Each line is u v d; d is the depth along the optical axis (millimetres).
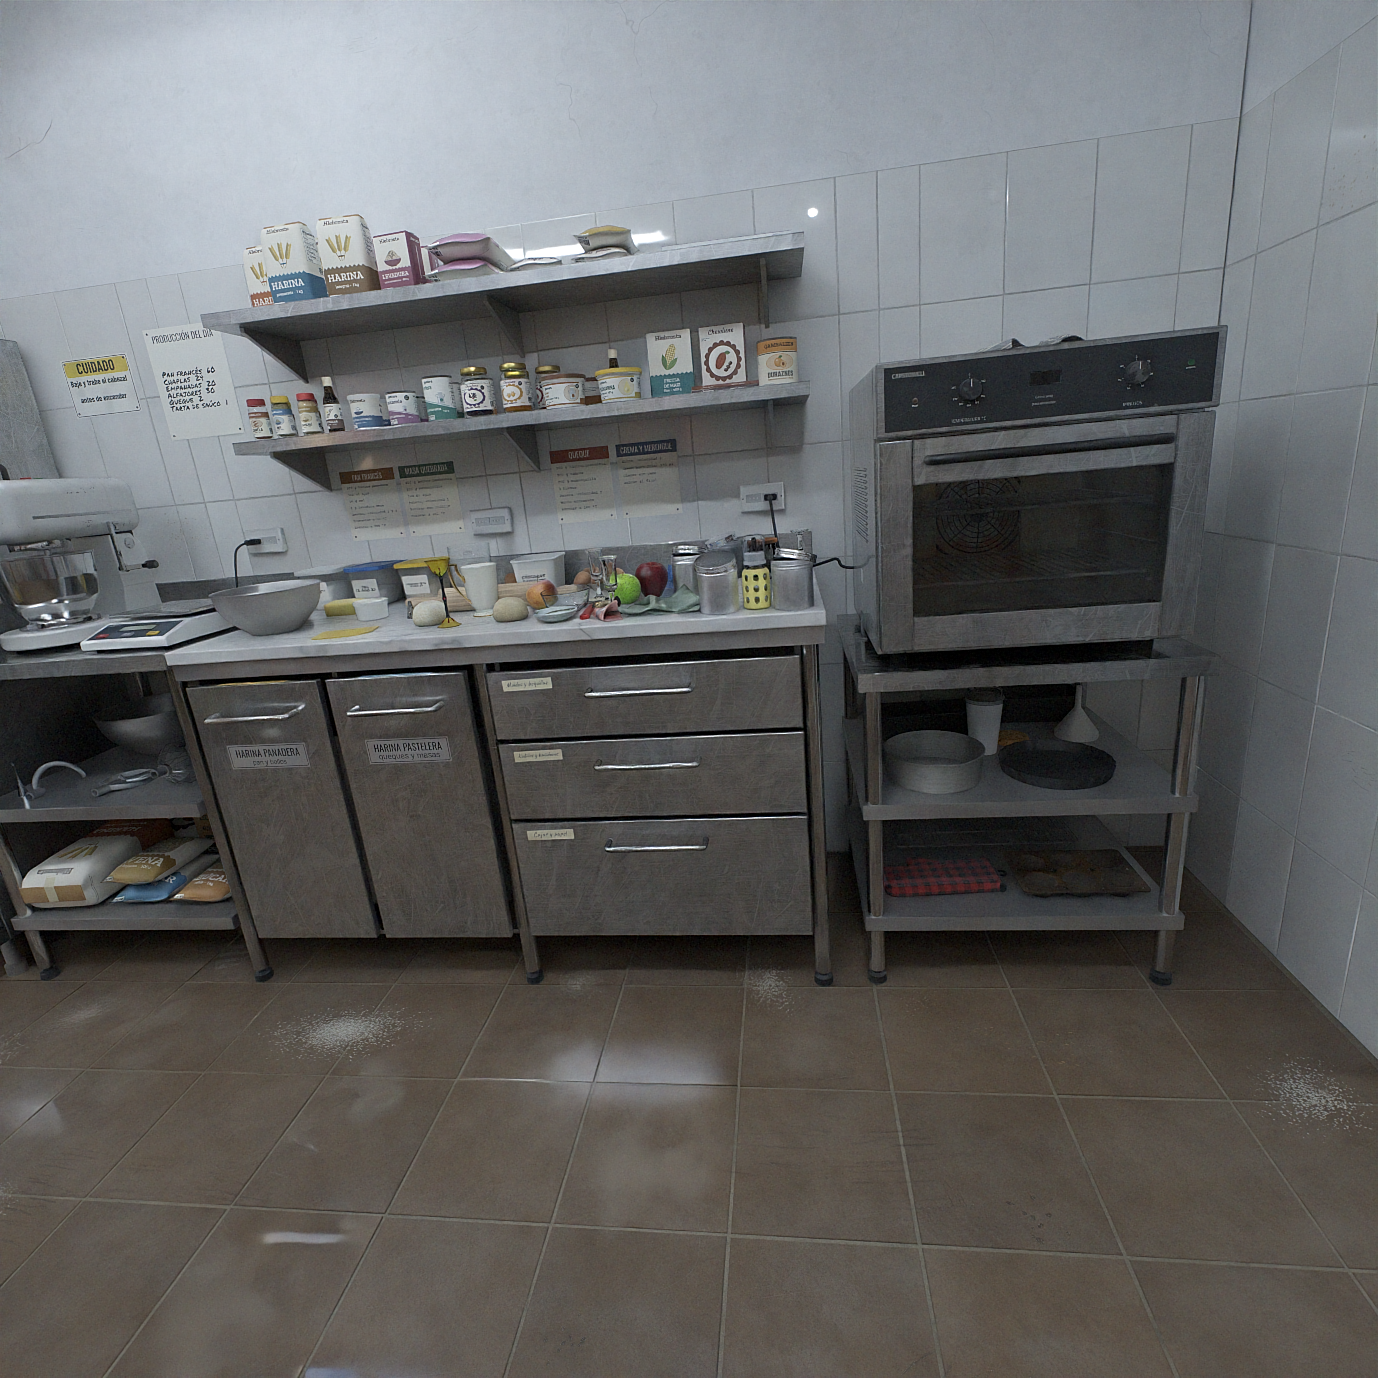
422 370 2058
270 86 1902
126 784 1944
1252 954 1721
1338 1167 1220
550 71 1816
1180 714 1486
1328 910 1522
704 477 2049
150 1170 1423
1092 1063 1465
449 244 1723
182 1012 1868
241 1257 1241
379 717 1667
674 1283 1139
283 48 1873
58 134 1999
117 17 1899
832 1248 1169
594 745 1622
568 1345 1071
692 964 1870
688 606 1591
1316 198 1456
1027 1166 1270
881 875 1661
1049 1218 1182
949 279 1838
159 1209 1341
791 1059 1544
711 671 1539
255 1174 1394
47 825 2162
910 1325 1056
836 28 1721
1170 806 1527
